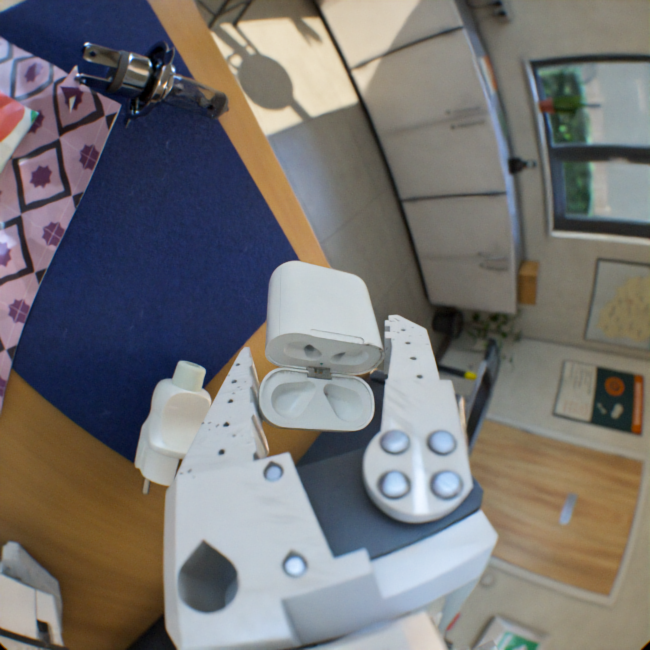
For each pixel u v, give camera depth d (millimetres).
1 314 85
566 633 671
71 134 84
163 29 106
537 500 1408
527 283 1751
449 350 2744
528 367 2184
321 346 100
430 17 905
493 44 1062
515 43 980
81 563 112
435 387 68
